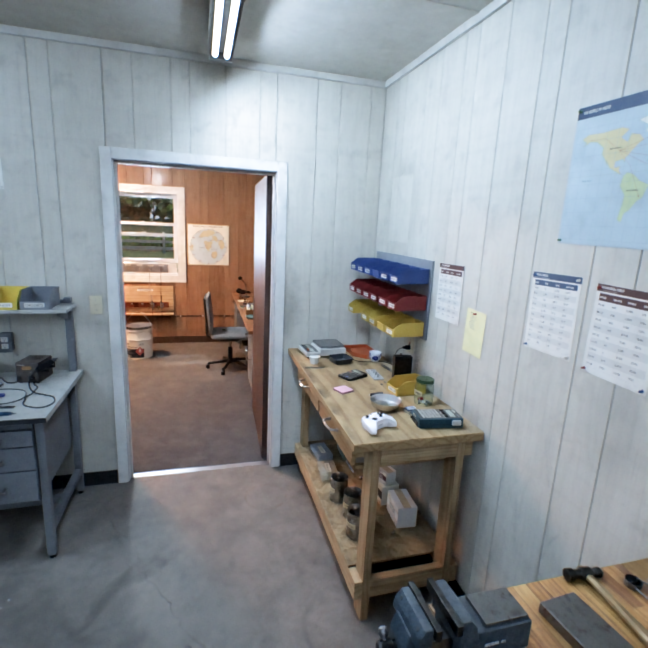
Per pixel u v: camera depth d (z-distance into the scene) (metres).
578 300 1.403
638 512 1.220
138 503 2.706
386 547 2.126
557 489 1.499
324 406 2.127
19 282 2.501
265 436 3.261
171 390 4.504
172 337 6.210
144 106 2.476
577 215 1.403
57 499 2.446
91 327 2.656
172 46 2.397
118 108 2.444
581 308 1.394
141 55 2.418
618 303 1.269
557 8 1.472
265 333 3.087
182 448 3.379
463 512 2.044
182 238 5.949
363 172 2.897
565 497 1.466
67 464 2.796
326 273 2.981
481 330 1.888
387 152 2.817
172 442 3.462
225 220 6.060
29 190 2.416
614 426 1.288
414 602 0.819
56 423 2.410
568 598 0.979
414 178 2.468
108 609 1.969
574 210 1.414
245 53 2.446
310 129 2.746
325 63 2.538
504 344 1.752
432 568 2.024
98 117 2.428
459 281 2.044
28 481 2.108
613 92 1.277
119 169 5.577
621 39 1.251
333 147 2.808
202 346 6.118
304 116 2.719
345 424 1.887
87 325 2.647
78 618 1.918
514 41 1.674
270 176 2.863
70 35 2.299
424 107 2.348
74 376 2.562
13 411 2.078
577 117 1.400
